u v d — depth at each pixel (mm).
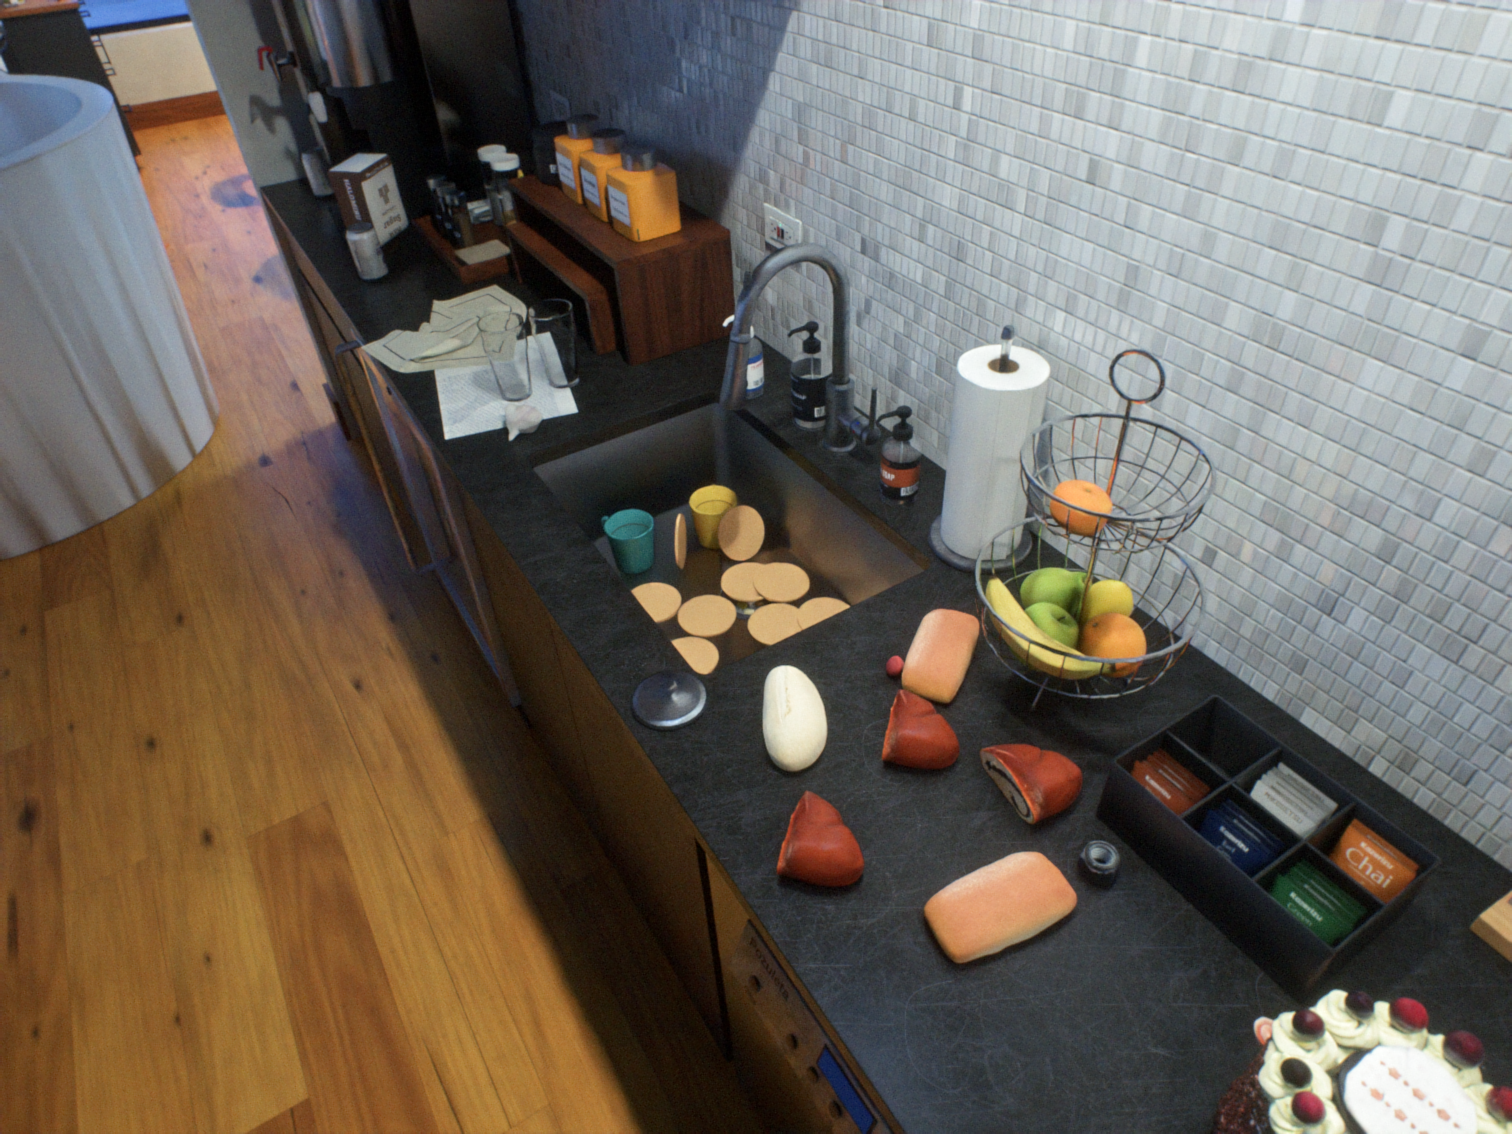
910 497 1475
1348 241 883
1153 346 1114
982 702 1178
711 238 1804
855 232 1525
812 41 1438
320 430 3399
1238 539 1113
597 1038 1743
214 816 2154
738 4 1565
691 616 1644
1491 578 886
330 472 3192
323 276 2266
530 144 2553
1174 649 1016
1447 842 1005
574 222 1881
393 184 2270
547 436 1686
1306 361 961
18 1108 1695
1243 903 898
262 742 2312
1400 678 1003
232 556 2870
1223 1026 873
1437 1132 663
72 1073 1737
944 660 1177
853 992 912
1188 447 1125
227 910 1973
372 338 2007
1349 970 907
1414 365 874
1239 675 1189
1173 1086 837
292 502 3070
